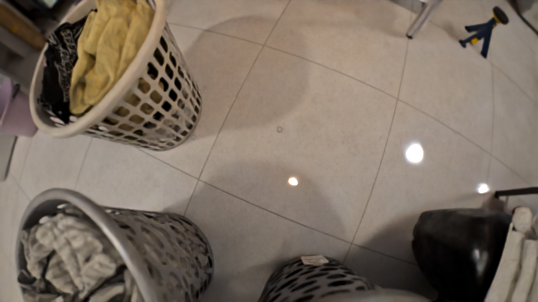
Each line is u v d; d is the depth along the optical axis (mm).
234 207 824
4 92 677
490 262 399
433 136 856
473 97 886
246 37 939
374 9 967
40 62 392
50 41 344
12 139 856
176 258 479
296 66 910
